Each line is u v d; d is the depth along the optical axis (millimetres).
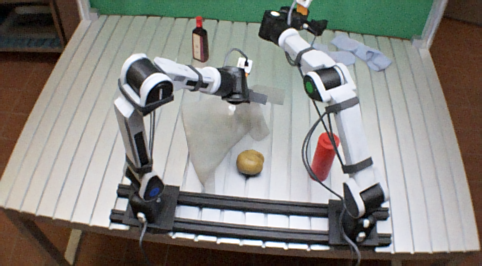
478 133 2362
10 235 1805
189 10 1577
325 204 1056
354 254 1021
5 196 1049
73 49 1464
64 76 1369
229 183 1123
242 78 929
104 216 1038
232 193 1103
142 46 1479
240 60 1064
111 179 1113
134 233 1029
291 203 1055
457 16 3144
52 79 1358
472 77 2706
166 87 725
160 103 738
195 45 1381
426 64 1485
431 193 1117
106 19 1598
